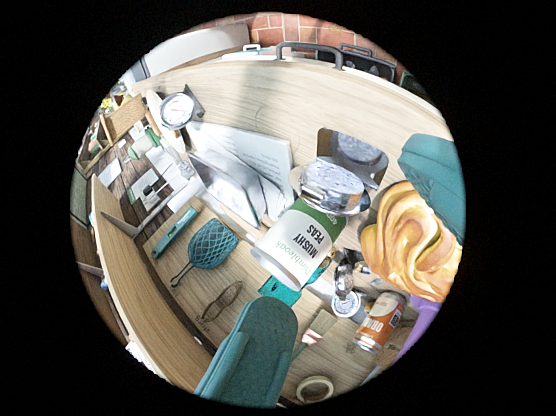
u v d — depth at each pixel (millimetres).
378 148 117
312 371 320
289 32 622
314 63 197
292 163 210
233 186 375
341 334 373
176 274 509
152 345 219
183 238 579
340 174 134
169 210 674
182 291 477
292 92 134
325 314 388
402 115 81
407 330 224
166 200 687
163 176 802
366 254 166
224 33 625
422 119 70
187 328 424
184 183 727
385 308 215
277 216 346
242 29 669
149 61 470
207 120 276
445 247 73
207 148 331
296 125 164
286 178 232
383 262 144
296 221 188
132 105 442
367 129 113
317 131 152
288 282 215
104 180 892
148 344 211
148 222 644
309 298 446
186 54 590
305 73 110
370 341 187
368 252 161
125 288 305
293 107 148
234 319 428
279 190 256
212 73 172
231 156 284
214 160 276
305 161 195
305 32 575
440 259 77
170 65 576
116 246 414
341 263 252
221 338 396
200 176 361
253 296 463
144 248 566
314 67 116
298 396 256
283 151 196
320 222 185
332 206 111
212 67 164
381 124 100
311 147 173
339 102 112
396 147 103
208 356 348
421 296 112
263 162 242
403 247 114
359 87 90
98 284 446
